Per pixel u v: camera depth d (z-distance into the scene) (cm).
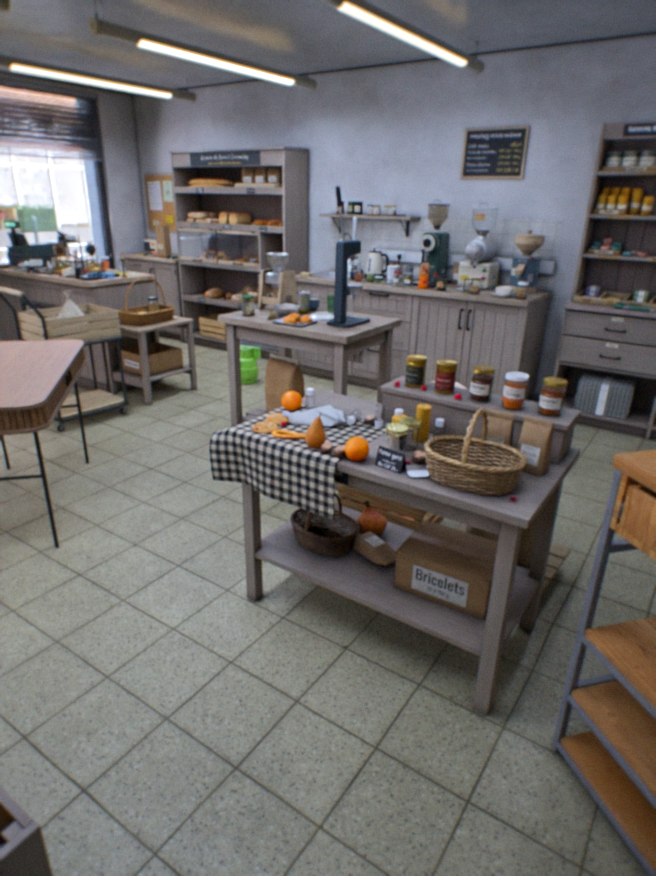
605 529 148.0
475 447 184.3
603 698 164.8
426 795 164.1
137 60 473.0
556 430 186.4
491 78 432.2
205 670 205.9
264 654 213.5
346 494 277.5
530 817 158.8
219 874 144.2
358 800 162.4
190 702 192.8
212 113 584.3
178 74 525.6
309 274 508.0
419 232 500.2
